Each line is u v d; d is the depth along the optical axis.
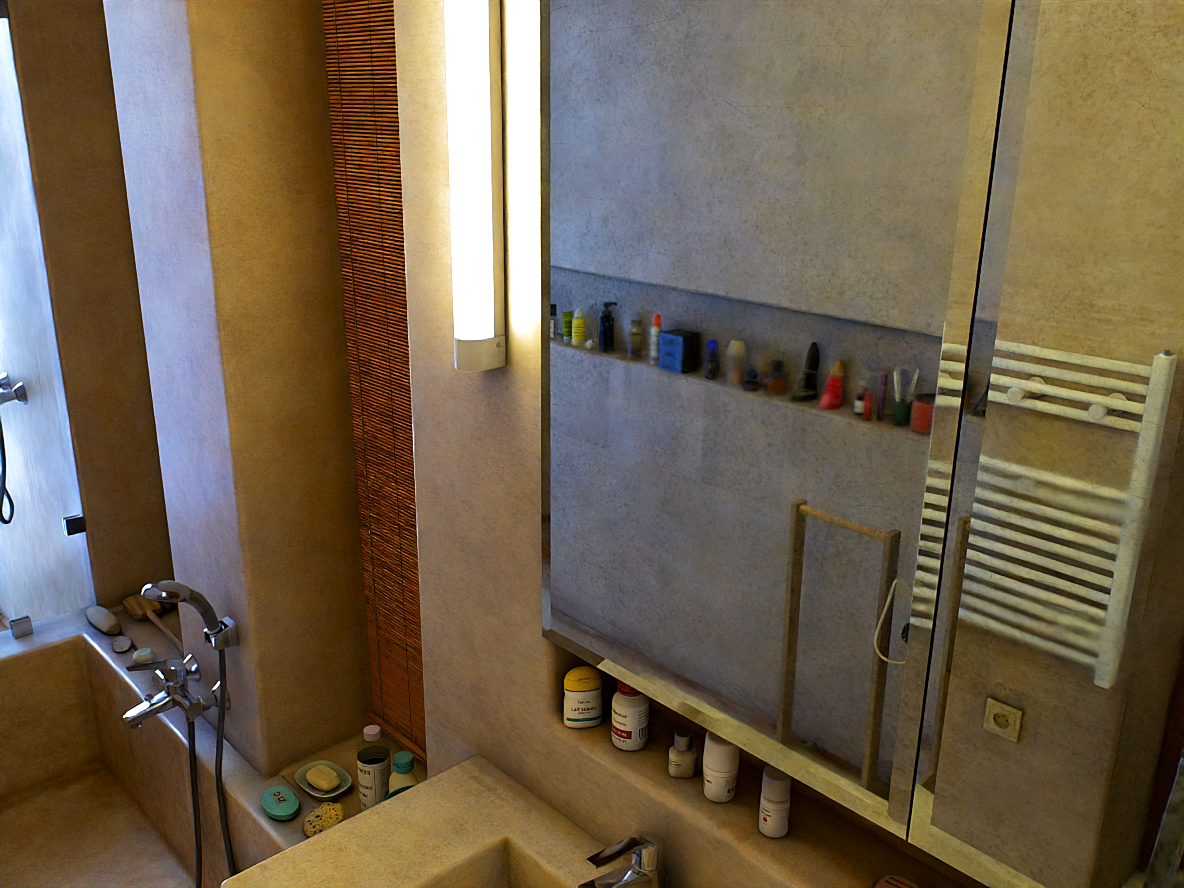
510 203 1.233
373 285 2.030
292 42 1.807
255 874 1.301
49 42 2.404
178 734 2.285
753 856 1.161
